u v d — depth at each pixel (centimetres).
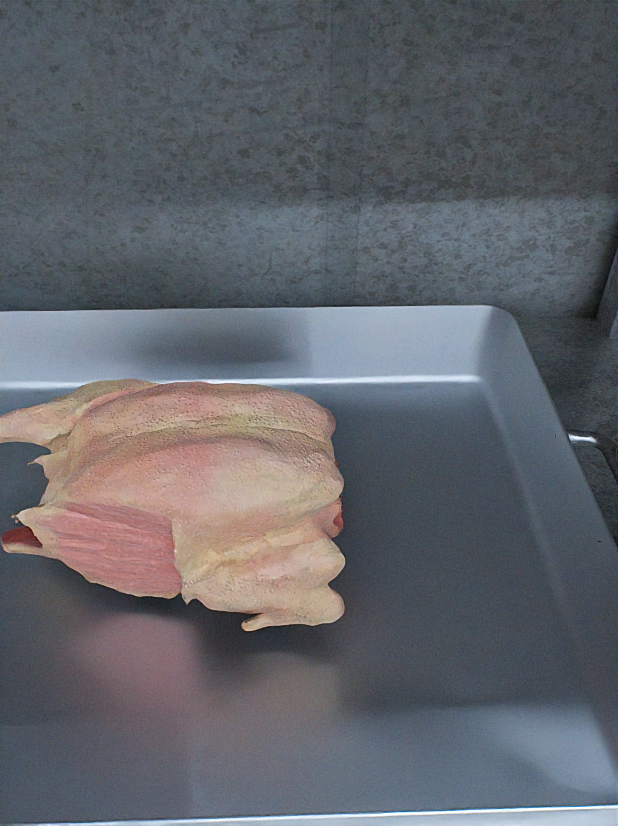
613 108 58.1
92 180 60.6
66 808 34.7
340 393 58.0
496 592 44.0
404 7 52.9
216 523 36.4
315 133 58.6
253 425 39.2
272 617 39.9
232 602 38.0
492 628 42.1
